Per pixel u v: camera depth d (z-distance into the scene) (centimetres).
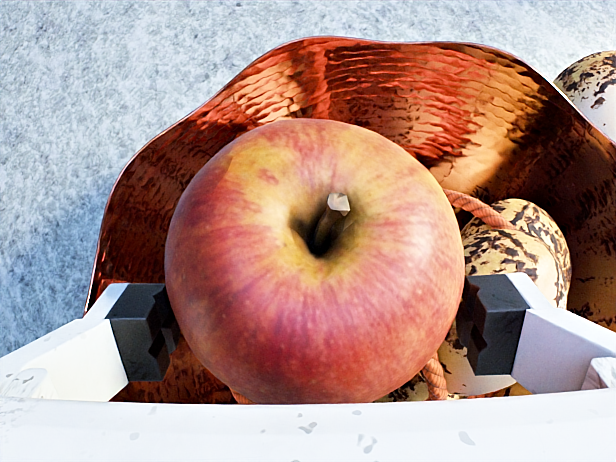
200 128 25.0
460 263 8.6
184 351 27.5
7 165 37.6
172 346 10.5
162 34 37.9
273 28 36.3
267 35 36.2
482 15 33.8
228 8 37.5
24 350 7.8
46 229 35.5
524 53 32.7
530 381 8.7
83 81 38.2
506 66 21.9
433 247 7.8
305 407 5.5
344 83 26.2
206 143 26.1
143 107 36.5
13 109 38.9
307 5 36.3
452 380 17.9
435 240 7.9
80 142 36.8
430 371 17.1
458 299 8.7
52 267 34.7
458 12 34.2
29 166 37.2
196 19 37.7
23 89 39.2
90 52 38.8
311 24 35.9
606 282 23.2
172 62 37.1
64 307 33.8
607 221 22.6
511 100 23.6
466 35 33.7
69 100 38.0
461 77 24.1
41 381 7.0
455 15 34.2
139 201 24.4
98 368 8.8
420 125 27.7
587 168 22.6
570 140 22.5
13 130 38.3
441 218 8.2
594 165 22.1
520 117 24.0
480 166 27.5
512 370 9.1
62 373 8.0
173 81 36.6
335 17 35.7
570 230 24.8
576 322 7.9
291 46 22.9
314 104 27.3
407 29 34.5
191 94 36.1
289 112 27.3
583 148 22.1
